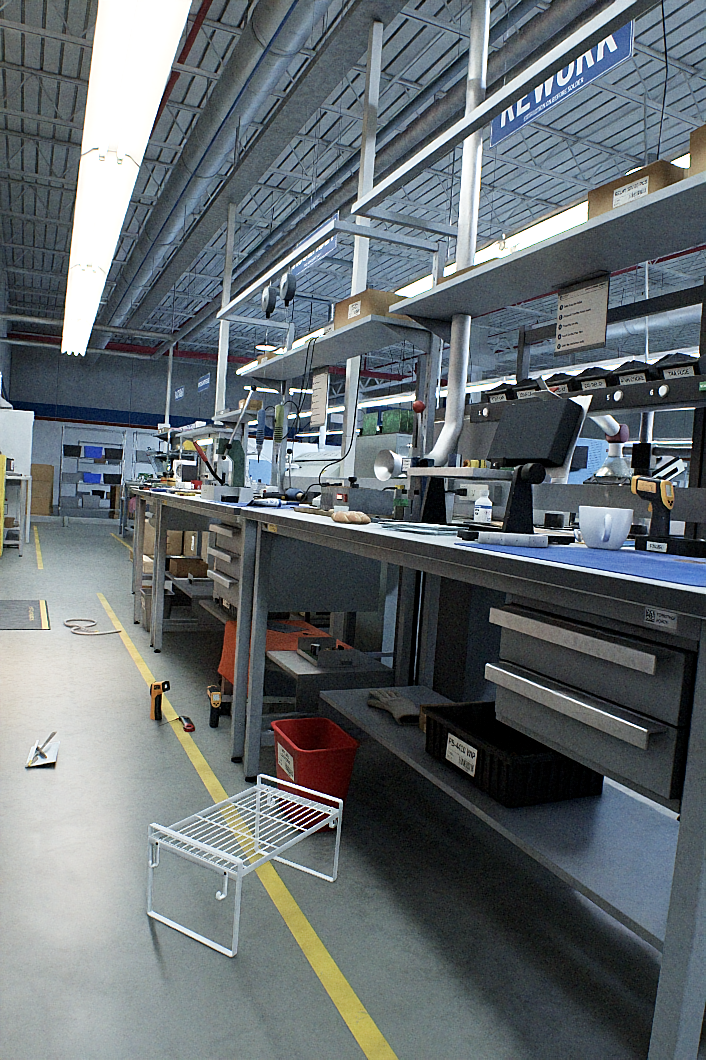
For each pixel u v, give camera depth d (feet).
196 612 14.363
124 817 6.848
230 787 7.732
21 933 4.940
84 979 4.529
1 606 16.827
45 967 4.608
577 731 3.295
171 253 48.798
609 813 5.300
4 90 28.244
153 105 11.084
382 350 77.936
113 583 21.830
